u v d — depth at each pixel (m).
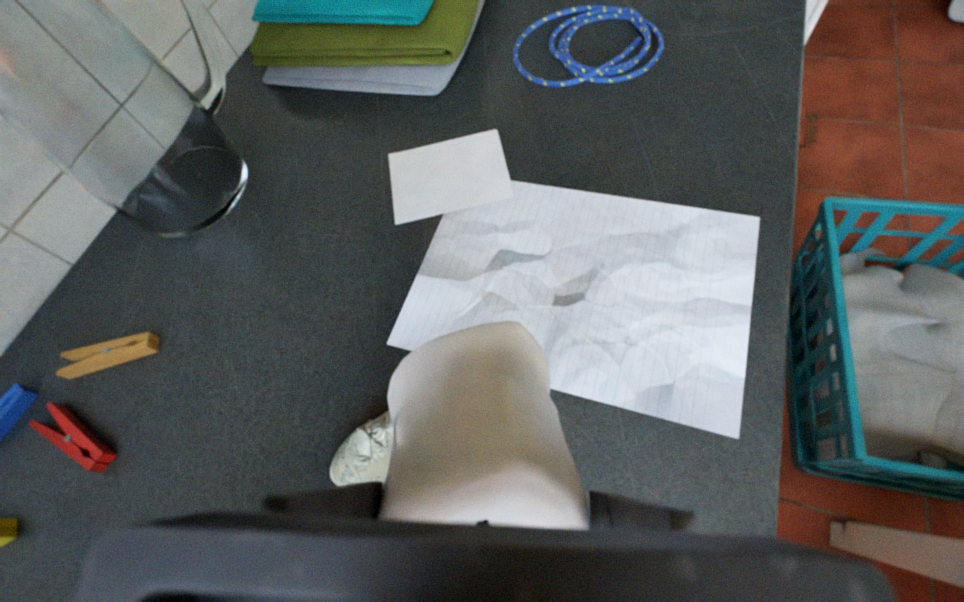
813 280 0.995
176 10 0.455
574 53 0.442
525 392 0.164
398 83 0.439
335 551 0.056
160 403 0.335
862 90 1.449
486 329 0.178
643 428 0.277
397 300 0.345
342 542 0.057
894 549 0.767
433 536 0.059
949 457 0.847
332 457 0.298
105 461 0.315
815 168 1.344
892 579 0.893
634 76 0.412
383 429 0.251
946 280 0.913
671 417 0.277
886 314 0.900
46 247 0.397
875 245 1.208
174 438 0.321
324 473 0.294
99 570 0.056
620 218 0.348
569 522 0.146
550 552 0.056
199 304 0.371
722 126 0.374
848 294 0.957
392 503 0.131
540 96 0.422
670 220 0.340
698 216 0.338
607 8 0.452
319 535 0.057
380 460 0.261
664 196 0.351
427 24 0.414
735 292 0.307
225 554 0.056
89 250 0.419
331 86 0.464
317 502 0.097
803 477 0.993
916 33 1.524
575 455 0.276
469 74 0.451
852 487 0.971
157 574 0.056
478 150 0.402
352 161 0.420
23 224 0.378
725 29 0.426
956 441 0.821
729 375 0.283
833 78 1.489
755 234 0.325
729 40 0.418
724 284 0.311
